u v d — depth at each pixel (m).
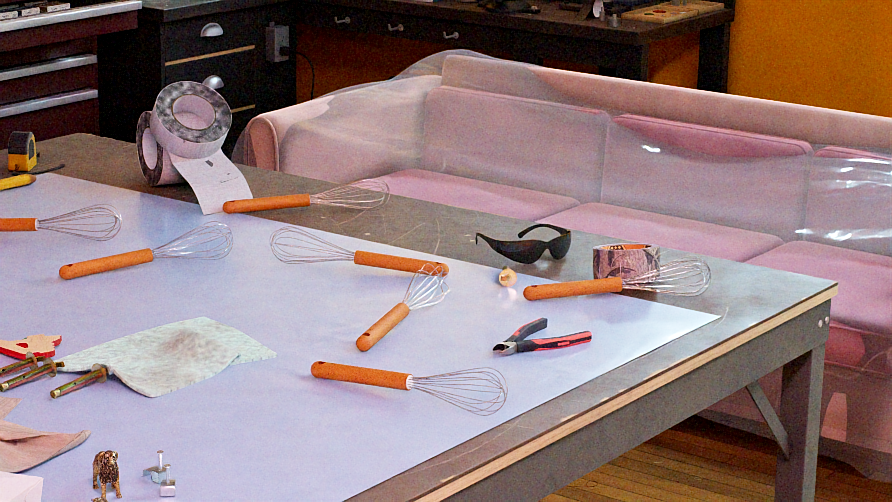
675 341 2.941
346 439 2.534
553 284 3.116
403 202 3.691
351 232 3.485
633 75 6.160
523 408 2.654
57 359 2.796
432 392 2.707
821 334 3.248
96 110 6.461
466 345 2.900
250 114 6.804
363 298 3.110
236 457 2.469
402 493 2.374
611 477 4.755
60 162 3.942
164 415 2.604
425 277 3.226
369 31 6.717
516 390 2.721
